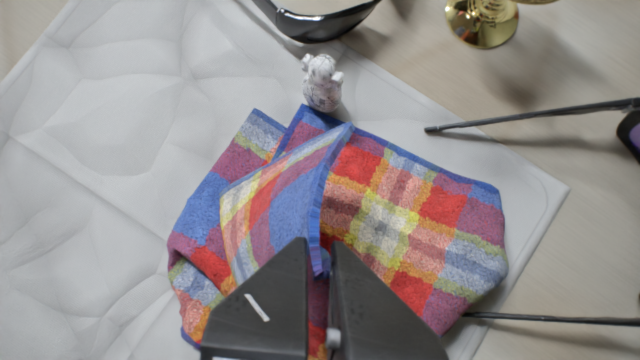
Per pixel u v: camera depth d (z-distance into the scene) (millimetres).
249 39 315
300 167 211
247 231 234
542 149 309
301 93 310
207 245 272
